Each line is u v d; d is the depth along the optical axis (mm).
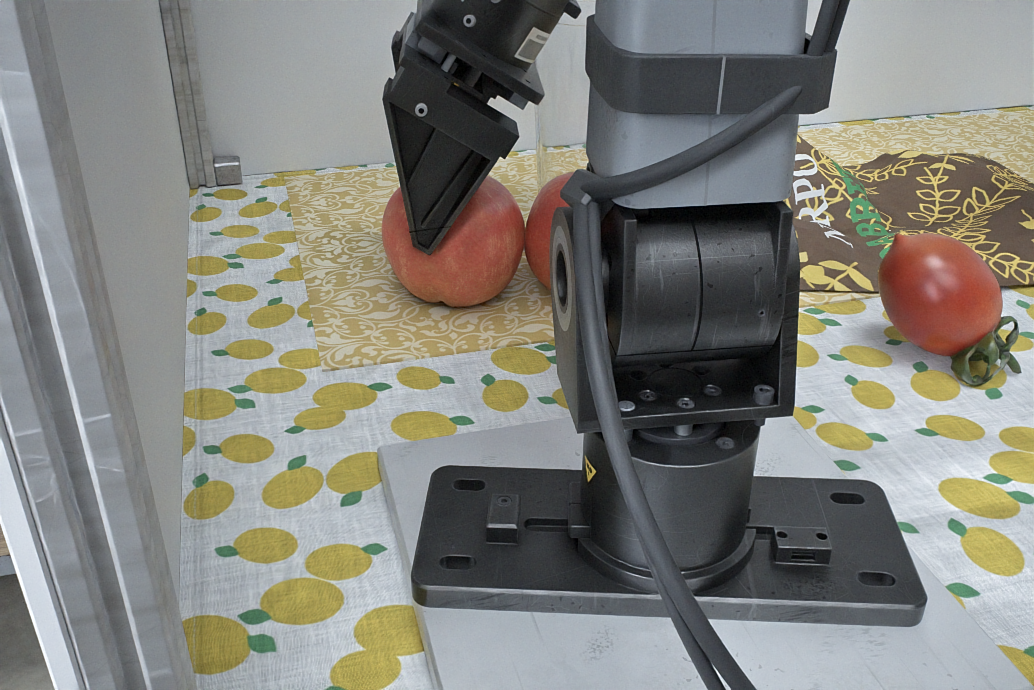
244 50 753
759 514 406
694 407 350
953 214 719
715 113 302
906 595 367
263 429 499
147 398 385
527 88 509
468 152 533
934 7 884
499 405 517
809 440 467
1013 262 642
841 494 419
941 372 545
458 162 536
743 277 329
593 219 318
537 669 350
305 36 760
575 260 307
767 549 388
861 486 421
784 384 349
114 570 213
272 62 763
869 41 884
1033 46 930
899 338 577
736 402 353
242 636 381
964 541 427
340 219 720
